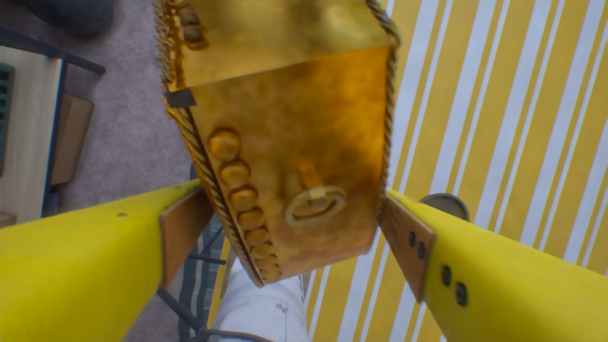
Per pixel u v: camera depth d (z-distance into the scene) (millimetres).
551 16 456
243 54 55
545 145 478
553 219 492
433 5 443
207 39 57
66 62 1034
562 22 458
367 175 79
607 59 469
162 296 237
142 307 56
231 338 209
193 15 56
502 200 483
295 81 58
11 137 1014
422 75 454
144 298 56
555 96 470
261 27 59
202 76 52
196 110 56
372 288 486
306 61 54
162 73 59
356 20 60
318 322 486
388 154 75
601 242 502
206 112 57
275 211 77
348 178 77
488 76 460
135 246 52
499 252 52
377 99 65
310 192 64
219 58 54
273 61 54
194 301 1380
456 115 463
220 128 59
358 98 64
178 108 55
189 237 76
